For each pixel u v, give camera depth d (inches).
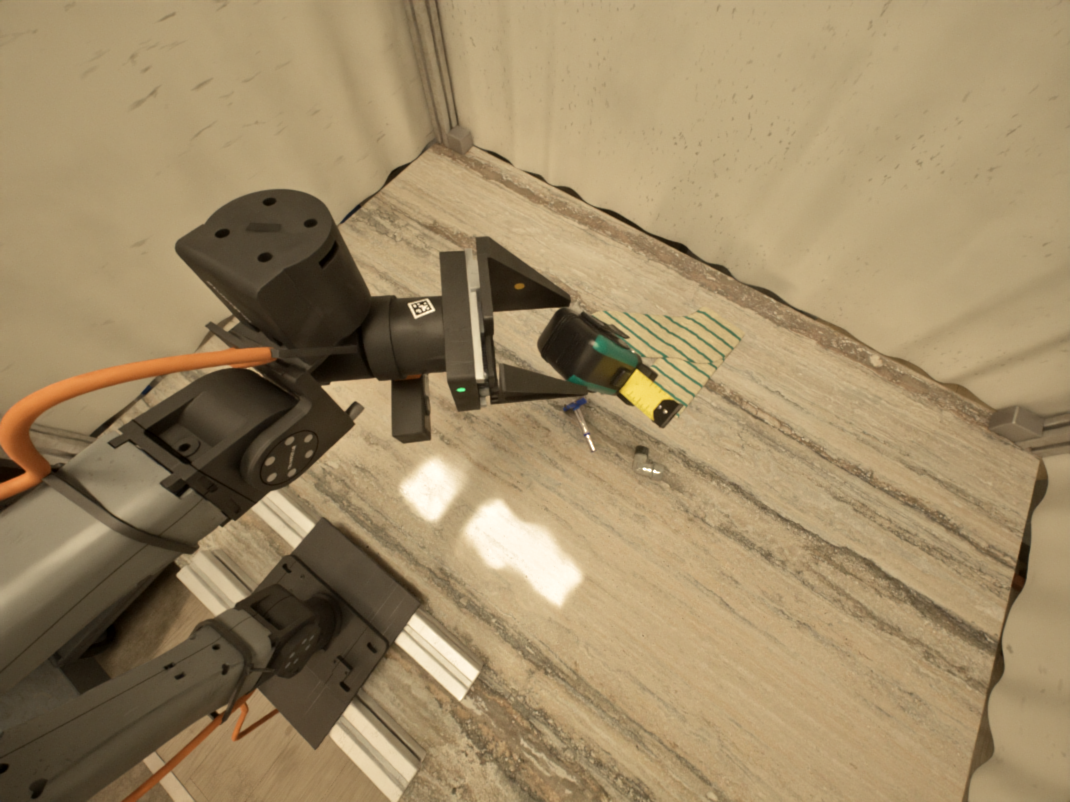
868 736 18.76
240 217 7.31
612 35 21.27
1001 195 17.24
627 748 18.65
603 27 21.40
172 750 45.27
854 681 19.58
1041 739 17.04
